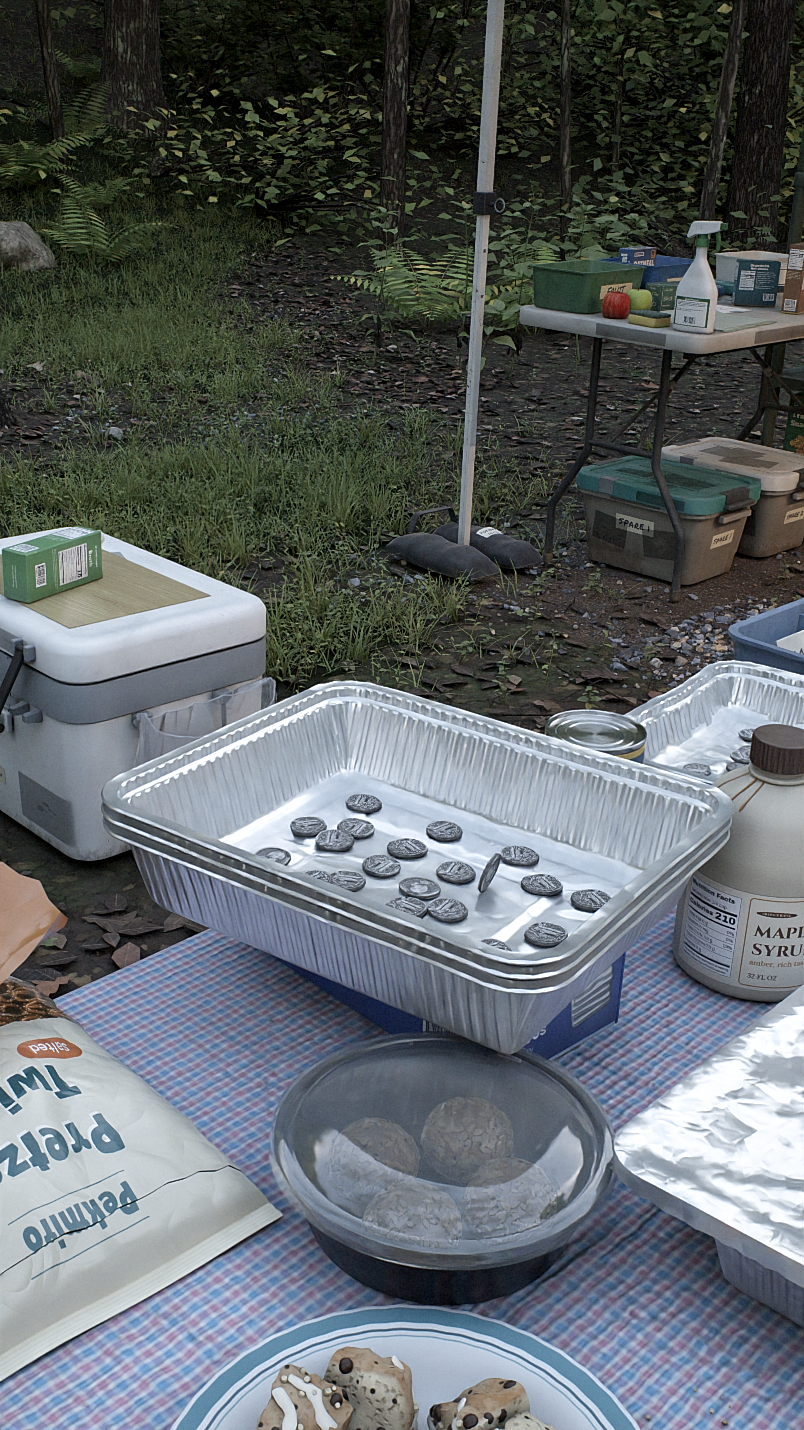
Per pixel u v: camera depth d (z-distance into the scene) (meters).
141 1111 0.791
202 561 4.234
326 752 1.075
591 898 0.934
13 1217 0.718
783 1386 0.700
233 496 4.864
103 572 2.830
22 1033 0.820
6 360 6.854
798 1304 0.717
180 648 2.588
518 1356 0.687
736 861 0.963
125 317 8.166
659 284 4.089
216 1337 0.712
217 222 11.155
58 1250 0.718
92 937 2.418
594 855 0.987
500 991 0.761
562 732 1.128
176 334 7.629
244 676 2.710
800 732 0.981
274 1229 0.781
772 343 4.128
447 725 1.047
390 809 1.044
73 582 2.728
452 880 0.950
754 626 1.473
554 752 1.004
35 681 2.539
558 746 1.003
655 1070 0.922
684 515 4.178
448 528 4.488
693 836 0.887
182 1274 0.746
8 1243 0.710
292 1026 0.948
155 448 5.189
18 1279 0.703
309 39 12.880
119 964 2.356
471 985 0.791
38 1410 0.669
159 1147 0.780
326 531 4.592
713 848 0.913
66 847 2.632
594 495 4.367
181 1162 0.777
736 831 0.964
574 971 0.779
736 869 0.963
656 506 4.225
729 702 1.375
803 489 4.571
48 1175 0.739
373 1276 0.733
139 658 2.533
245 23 13.545
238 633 2.668
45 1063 0.797
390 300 8.414
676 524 4.094
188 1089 0.886
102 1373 0.690
